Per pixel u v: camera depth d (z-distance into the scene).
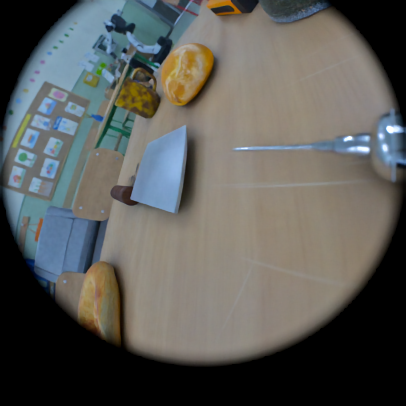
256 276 0.109
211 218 0.160
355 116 0.091
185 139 0.212
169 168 0.217
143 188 0.269
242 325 0.102
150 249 0.232
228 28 0.264
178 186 0.185
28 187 2.285
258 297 0.102
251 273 0.112
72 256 0.694
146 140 0.418
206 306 0.130
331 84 0.108
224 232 0.142
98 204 0.731
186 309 0.145
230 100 0.196
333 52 0.112
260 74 0.169
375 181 0.076
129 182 0.421
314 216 0.094
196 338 0.125
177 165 0.203
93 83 3.285
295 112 0.125
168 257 0.193
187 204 0.197
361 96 0.091
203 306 0.133
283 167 0.120
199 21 0.413
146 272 0.222
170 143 0.243
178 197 0.181
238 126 0.171
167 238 0.207
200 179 0.193
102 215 0.722
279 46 0.159
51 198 2.454
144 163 0.305
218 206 0.158
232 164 0.161
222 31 0.278
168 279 0.180
